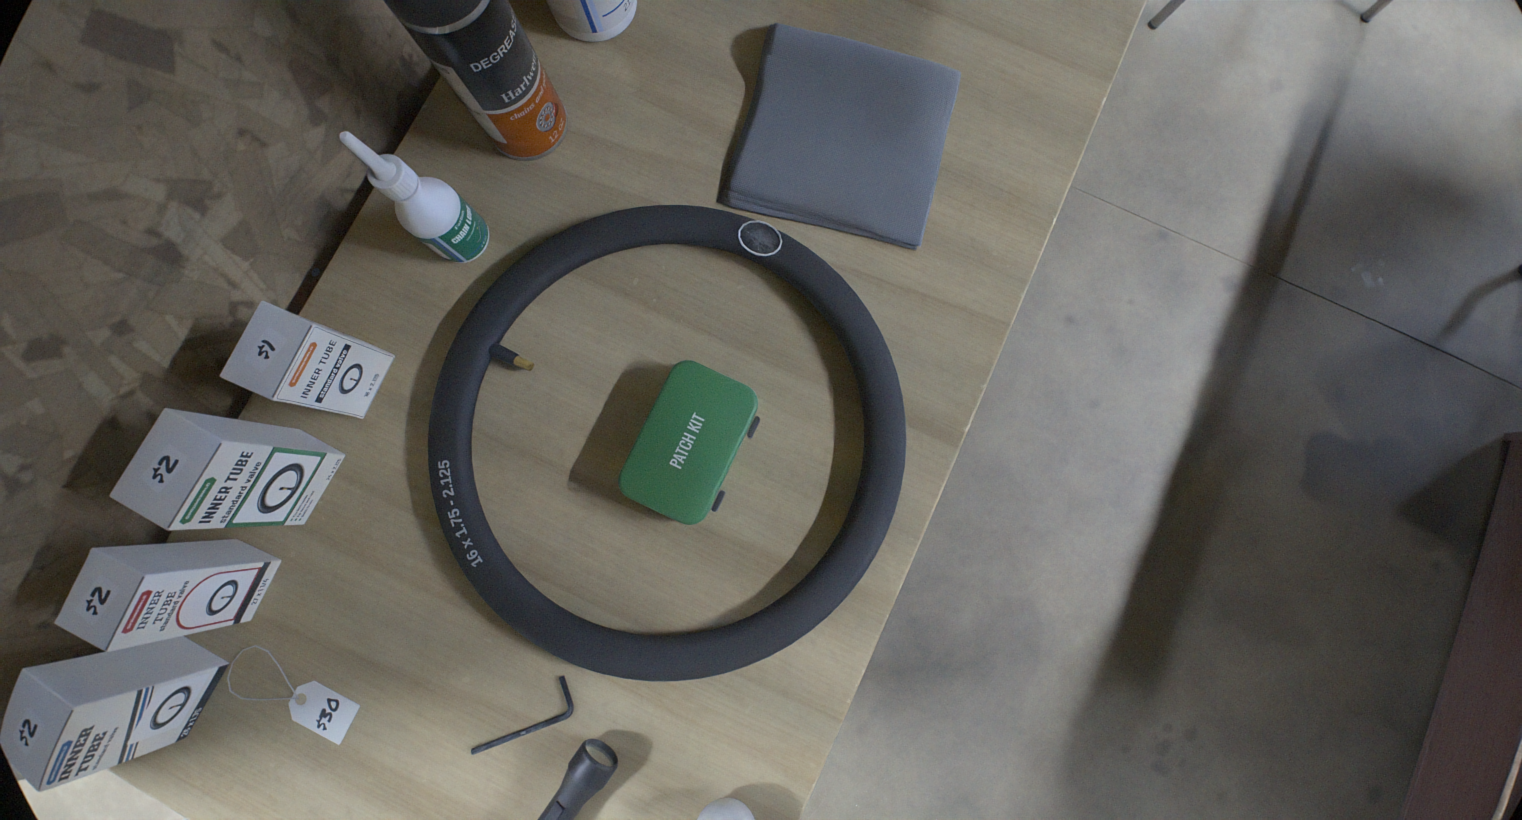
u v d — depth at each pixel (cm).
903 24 53.5
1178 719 127.0
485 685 45.7
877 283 50.2
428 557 46.9
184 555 40.7
